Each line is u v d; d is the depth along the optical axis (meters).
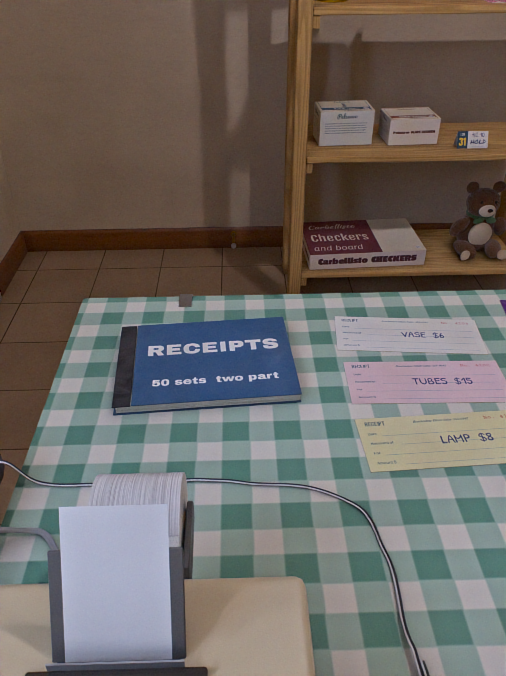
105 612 0.326
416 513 0.512
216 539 0.493
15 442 1.567
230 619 0.347
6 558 0.480
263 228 2.375
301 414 0.610
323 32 1.983
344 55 2.025
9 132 2.143
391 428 0.593
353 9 1.531
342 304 0.772
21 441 1.570
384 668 0.410
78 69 2.029
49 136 2.155
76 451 0.572
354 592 0.455
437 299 0.780
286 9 1.941
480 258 2.043
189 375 0.643
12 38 1.969
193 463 0.559
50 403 0.626
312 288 2.164
